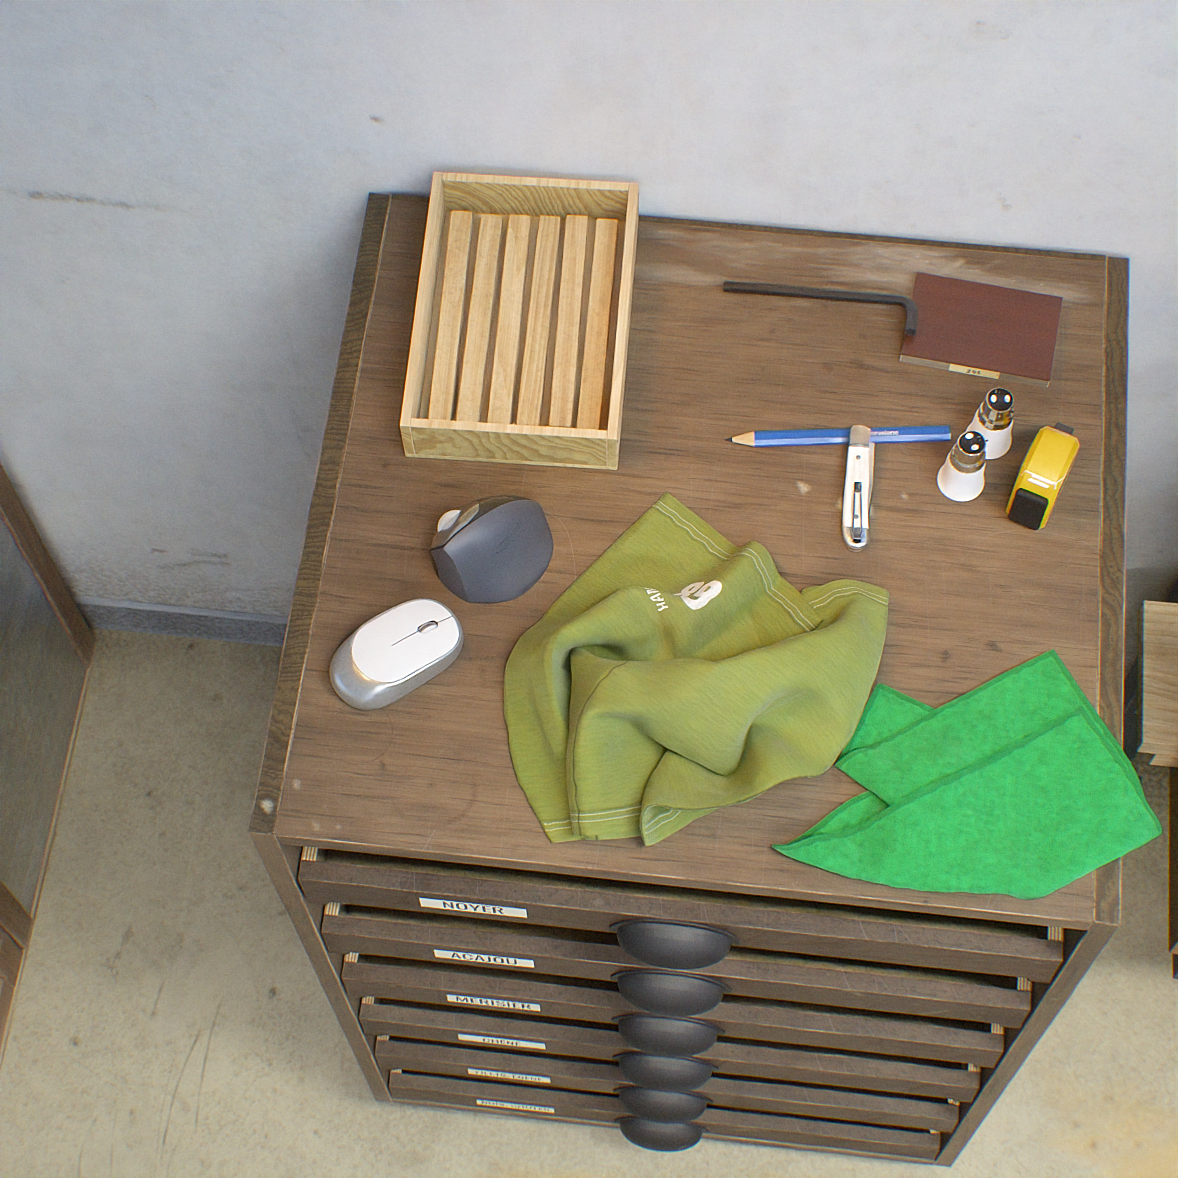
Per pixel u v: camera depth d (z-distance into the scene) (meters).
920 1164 2.492
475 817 1.623
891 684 1.661
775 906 1.752
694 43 1.649
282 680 1.673
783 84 1.680
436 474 1.745
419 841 1.616
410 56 1.702
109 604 2.725
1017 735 1.637
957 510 1.722
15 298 2.102
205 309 2.079
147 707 2.750
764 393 1.770
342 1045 2.564
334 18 1.672
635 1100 2.237
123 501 2.475
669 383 1.776
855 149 1.741
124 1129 2.528
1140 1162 2.488
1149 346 1.946
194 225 1.951
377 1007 2.118
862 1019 1.956
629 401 1.770
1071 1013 2.562
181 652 2.781
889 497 1.728
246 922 2.630
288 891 1.748
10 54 1.760
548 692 1.618
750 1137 2.395
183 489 2.430
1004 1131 2.506
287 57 1.721
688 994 1.836
